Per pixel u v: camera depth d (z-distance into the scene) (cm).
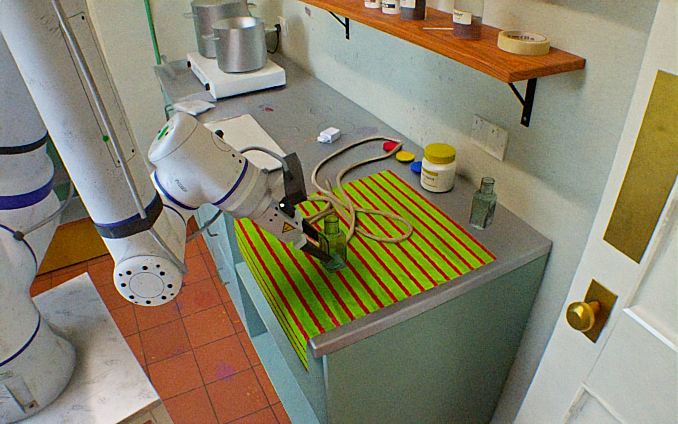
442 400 116.5
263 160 133.0
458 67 112.9
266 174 80.4
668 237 59.5
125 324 200.5
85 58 48.0
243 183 76.7
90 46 48.5
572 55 80.6
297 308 86.8
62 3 44.1
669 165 55.8
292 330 86.7
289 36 206.2
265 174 80.2
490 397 132.7
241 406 167.3
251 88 175.9
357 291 90.2
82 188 55.6
